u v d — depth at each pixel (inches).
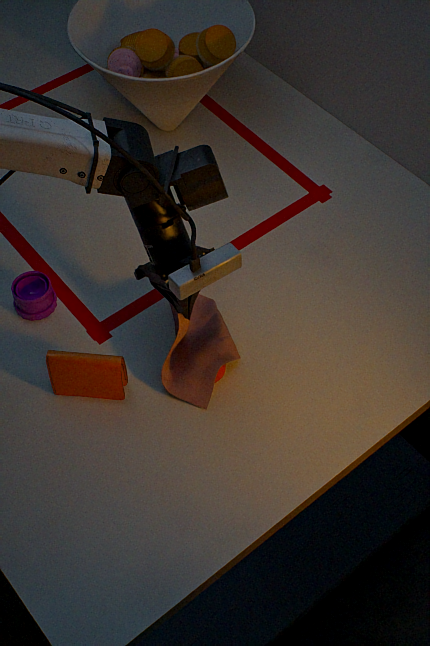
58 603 38.30
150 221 39.20
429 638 70.31
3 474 42.23
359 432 43.53
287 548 65.89
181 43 53.59
